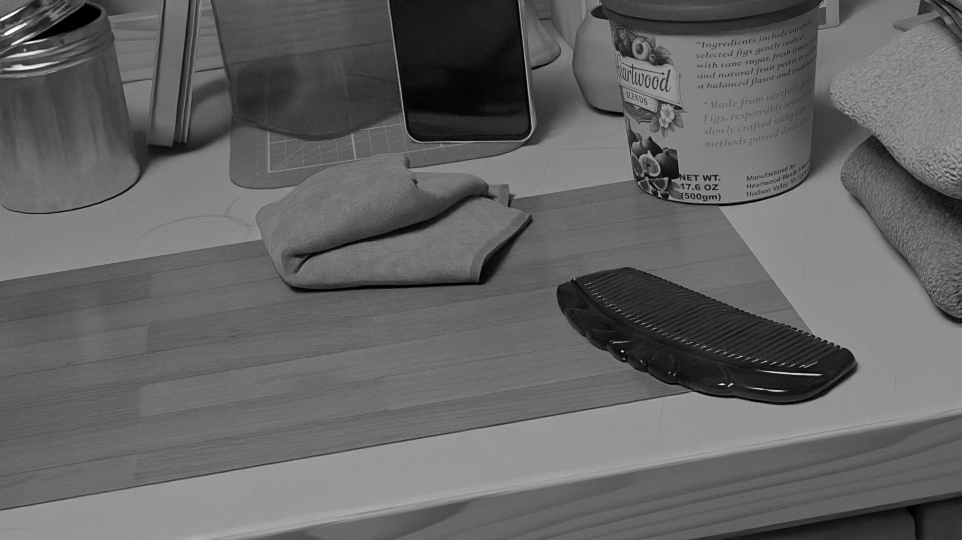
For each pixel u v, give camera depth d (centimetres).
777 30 85.5
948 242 74.6
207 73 120.6
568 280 83.0
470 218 86.9
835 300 78.2
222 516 67.3
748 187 88.8
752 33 85.0
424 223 86.4
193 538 66.2
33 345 83.1
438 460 69.3
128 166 101.0
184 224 95.4
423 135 101.5
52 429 75.1
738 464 67.9
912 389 70.2
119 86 100.1
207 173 102.3
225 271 88.6
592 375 74.1
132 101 116.7
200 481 69.9
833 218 86.4
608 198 91.7
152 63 120.2
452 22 98.1
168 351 80.8
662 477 67.7
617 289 80.2
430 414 72.6
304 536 66.3
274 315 83.1
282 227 85.4
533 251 86.6
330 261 84.4
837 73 106.0
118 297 87.1
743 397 70.8
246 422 73.7
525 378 74.5
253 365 78.5
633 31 87.0
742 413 70.0
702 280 81.4
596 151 98.5
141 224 96.1
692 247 84.9
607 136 100.5
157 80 102.3
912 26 100.2
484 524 67.3
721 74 85.8
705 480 68.0
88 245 94.2
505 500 67.0
